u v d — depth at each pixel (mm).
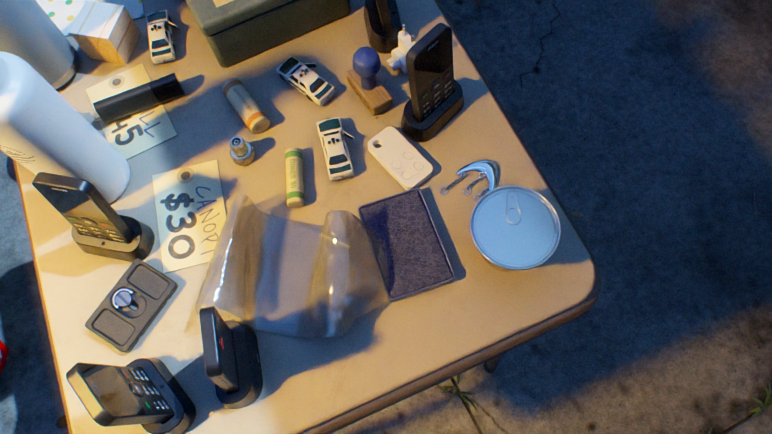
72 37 742
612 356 1265
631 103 1509
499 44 1595
